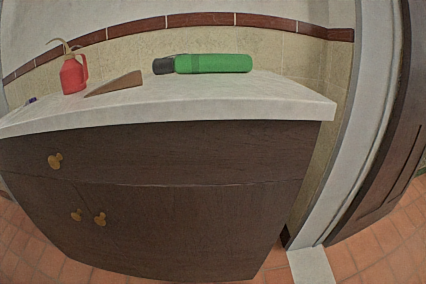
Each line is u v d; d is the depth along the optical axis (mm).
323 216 661
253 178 306
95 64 479
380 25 249
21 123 217
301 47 460
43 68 453
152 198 332
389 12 211
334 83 456
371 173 518
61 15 365
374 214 717
